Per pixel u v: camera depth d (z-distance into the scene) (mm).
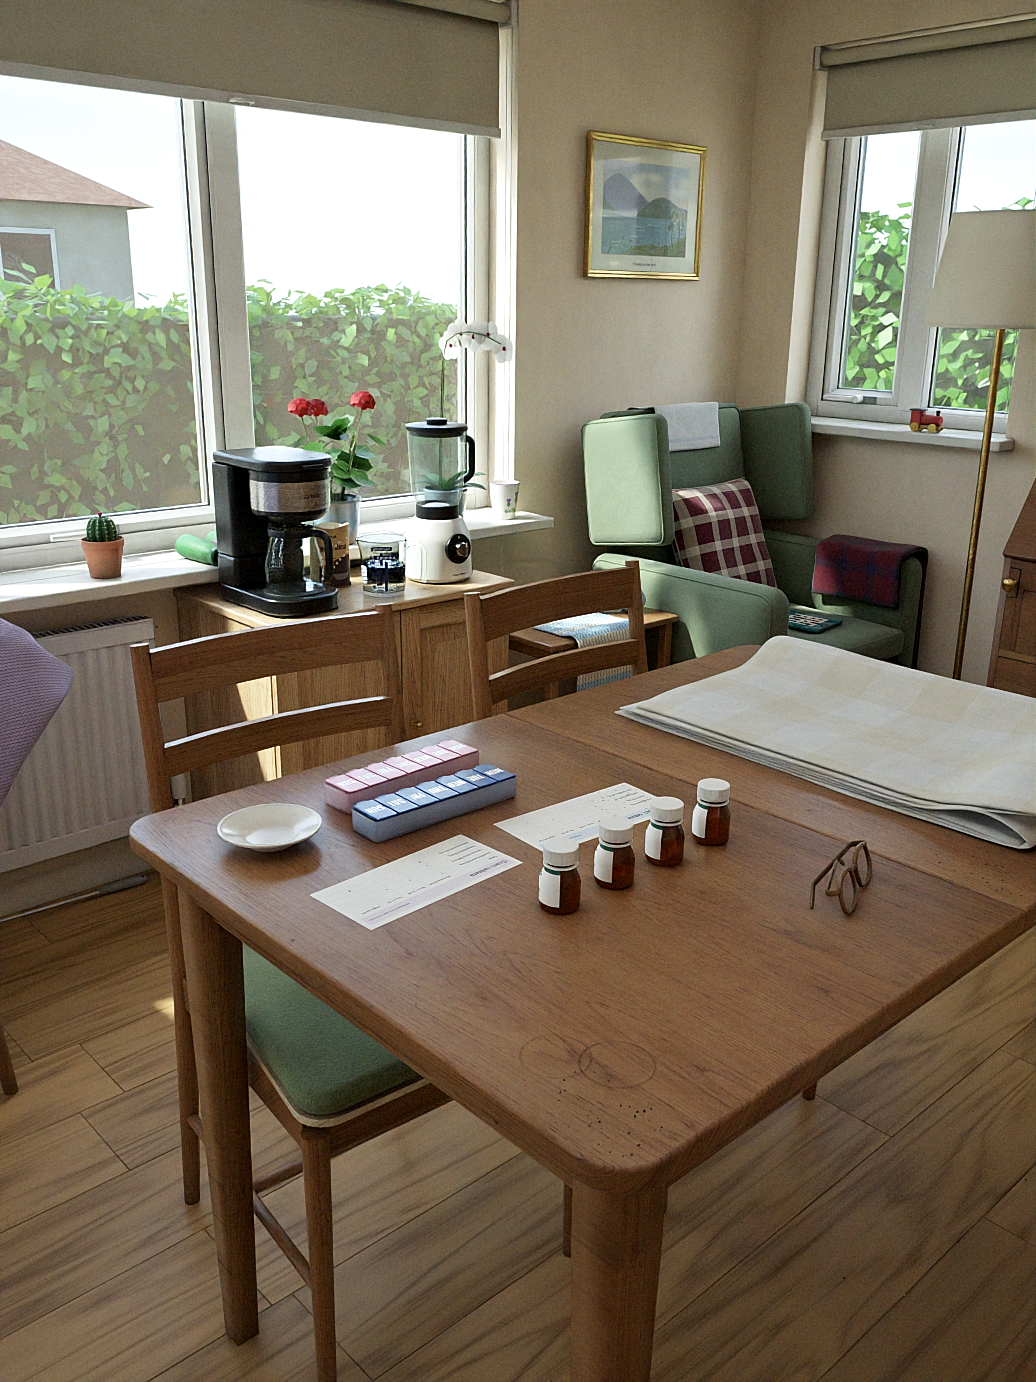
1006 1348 1612
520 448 3413
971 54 3263
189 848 1325
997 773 1436
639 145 3419
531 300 3309
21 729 1831
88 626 2609
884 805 1458
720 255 3791
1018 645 2990
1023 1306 1680
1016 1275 1733
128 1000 2375
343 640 1780
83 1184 1884
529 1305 1670
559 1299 1680
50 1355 1580
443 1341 1610
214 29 2581
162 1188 1878
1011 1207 1864
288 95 2731
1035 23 3092
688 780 1532
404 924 1171
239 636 1679
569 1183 982
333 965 1098
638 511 3330
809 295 3825
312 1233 1423
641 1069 956
